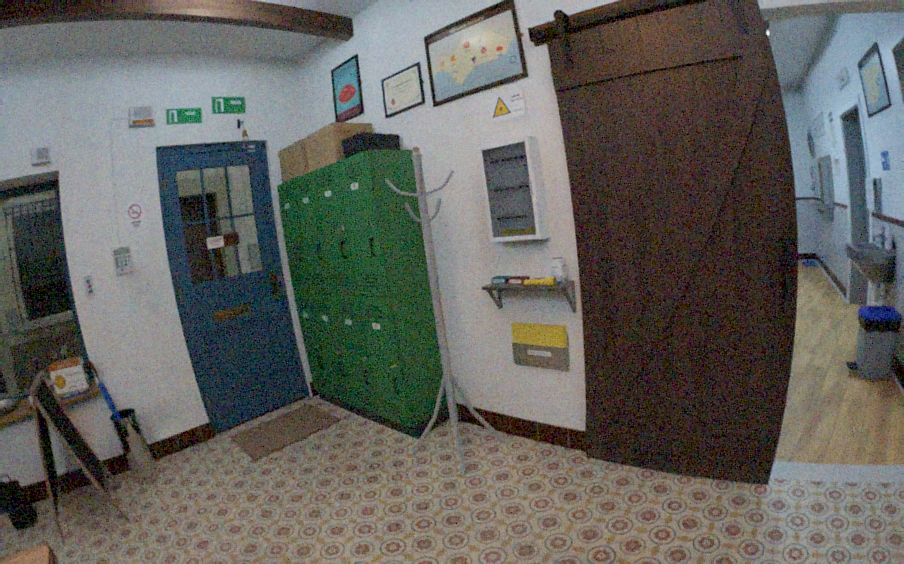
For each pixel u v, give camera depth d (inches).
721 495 56.34
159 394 92.64
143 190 90.59
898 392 58.25
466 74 83.69
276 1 84.53
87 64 72.93
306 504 73.88
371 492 77.70
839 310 118.36
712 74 50.78
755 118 48.08
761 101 46.76
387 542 62.06
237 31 93.97
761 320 52.99
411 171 98.35
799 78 169.32
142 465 76.81
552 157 75.64
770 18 46.58
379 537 63.49
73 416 72.14
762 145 48.34
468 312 97.03
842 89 99.37
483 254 90.94
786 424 68.61
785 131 45.35
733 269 55.14
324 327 114.79
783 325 50.51
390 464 88.16
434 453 91.19
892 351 63.80
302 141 107.18
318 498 76.02
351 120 112.01
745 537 44.75
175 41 86.87
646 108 59.36
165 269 96.17
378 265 92.80
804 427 64.84
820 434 60.18
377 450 94.89
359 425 109.00
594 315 73.16
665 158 59.27
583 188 69.95
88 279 78.07
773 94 45.17
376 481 81.67
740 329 55.59
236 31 93.79
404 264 96.52
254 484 80.88
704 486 60.32
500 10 74.67
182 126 98.10
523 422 91.88
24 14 38.98
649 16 54.57
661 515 56.80
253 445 99.14
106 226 82.72
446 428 102.62
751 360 54.78
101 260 81.76
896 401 55.88
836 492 43.53
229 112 109.10
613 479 70.34
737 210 53.14
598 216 69.16
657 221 62.35
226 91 107.74
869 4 31.36
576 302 78.31
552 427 86.73
